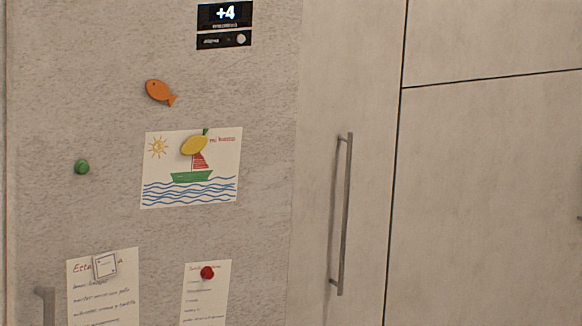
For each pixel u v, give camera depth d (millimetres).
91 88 2807
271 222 3104
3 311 2913
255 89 2996
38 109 2763
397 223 3409
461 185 3478
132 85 2850
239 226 3065
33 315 2874
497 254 3596
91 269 2912
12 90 2741
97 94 2817
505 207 3568
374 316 3449
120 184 2895
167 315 3033
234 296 3107
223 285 3084
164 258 2993
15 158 2771
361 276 3397
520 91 3493
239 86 2974
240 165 3026
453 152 3438
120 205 2907
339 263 3305
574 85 3577
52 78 2760
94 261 2902
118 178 2889
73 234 2871
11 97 2749
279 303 3172
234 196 3038
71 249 2878
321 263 3327
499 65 3439
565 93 3569
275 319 3178
